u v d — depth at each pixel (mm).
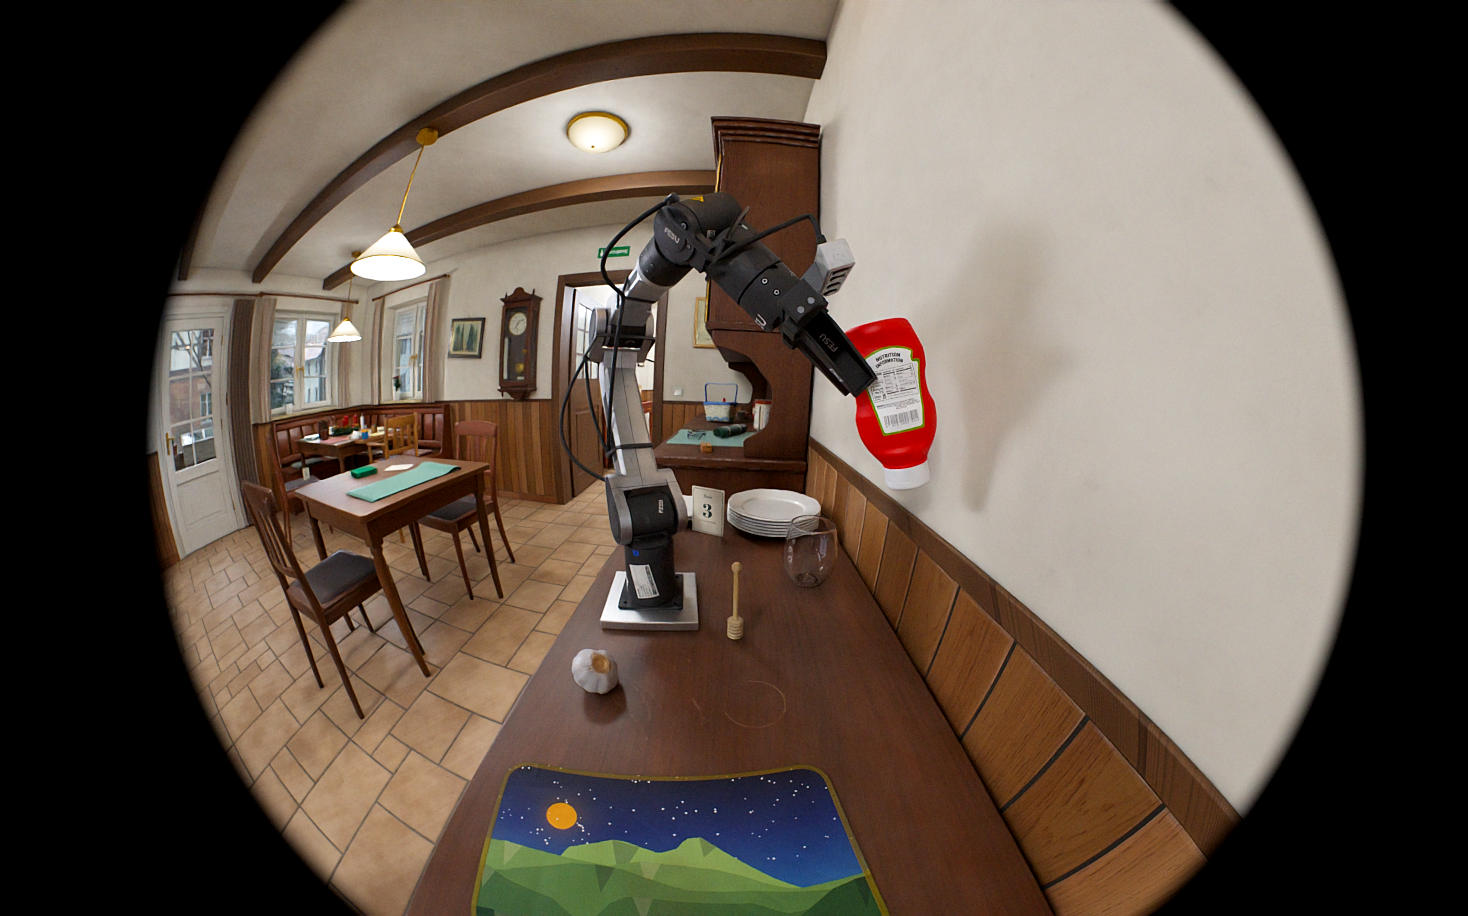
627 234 2504
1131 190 87
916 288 421
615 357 413
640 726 253
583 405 3254
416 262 935
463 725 674
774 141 900
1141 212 86
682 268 325
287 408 1294
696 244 260
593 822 142
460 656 978
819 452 956
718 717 278
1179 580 82
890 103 388
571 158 1426
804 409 1098
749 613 459
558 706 253
